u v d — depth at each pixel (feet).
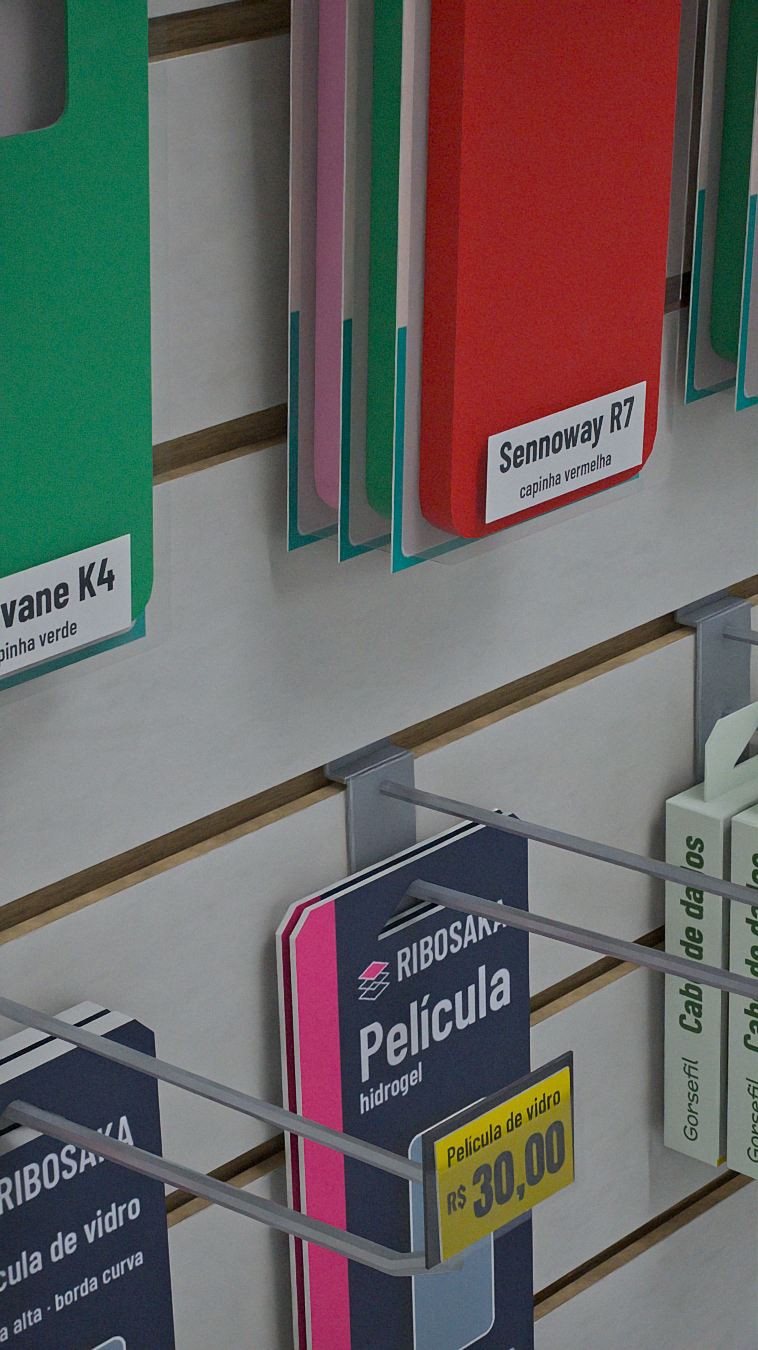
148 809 2.604
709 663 3.130
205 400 2.543
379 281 2.496
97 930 2.593
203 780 2.645
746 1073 3.138
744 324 2.906
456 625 2.841
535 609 2.920
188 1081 2.294
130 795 2.585
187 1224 2.761
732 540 3.125
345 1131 2.822
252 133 2.513
